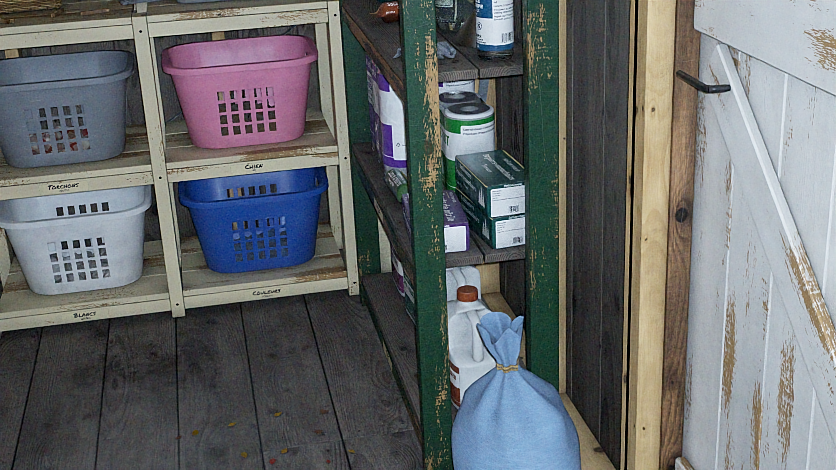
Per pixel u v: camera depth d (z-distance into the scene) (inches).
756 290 69.73
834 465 62.96
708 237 75.66
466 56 95.88
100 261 133.70
